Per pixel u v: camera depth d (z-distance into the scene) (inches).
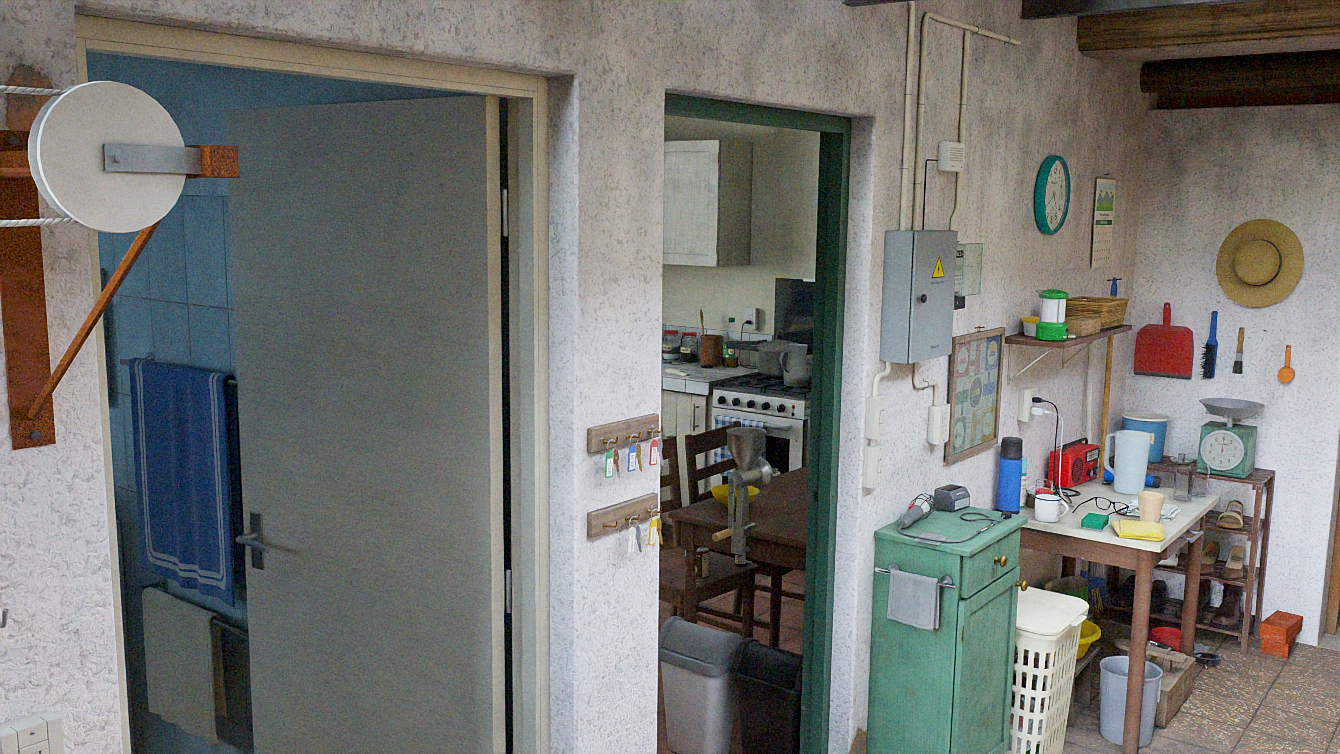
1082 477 171.56
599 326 87.29
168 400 123.07
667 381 233.97
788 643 185.55
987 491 154.53
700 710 144.20
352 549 99.40
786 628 192.07
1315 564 186.17
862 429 123.81
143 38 60.01
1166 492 167.74
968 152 137.97
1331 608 192.20
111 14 57.48
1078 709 162.71
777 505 157.61
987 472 153.80
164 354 129.13
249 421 106.06
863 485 124.88
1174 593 200.30
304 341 99.86
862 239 121.04
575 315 85.21
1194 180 190.64
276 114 98.39
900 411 130.58
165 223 125.78
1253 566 181.62
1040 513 151.13
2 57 52.21
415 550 94.55
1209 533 195.61
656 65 89.42
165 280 127.16
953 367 139.12
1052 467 169.77
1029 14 145.82
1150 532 143.70
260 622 108.90
